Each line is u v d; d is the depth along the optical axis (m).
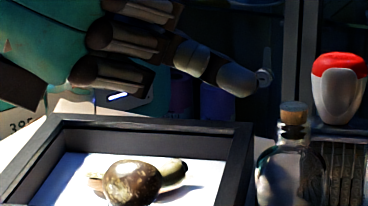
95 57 0.375
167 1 0.385
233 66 0.420
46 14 0.347
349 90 0.472
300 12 0.983
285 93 1.039
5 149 0.600
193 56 0.420
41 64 0.360
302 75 1.016
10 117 0.705
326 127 0.488
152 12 0.377
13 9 0.348
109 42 0.365
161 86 0.825
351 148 0.493
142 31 0.388
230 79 0.418
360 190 0.520
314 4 0.965
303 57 1.004
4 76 0.386
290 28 0.994
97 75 0.371
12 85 0.388
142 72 0.398
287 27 0.995
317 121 0.497
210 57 0.422
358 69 0.468
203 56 0.421
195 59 0.421
